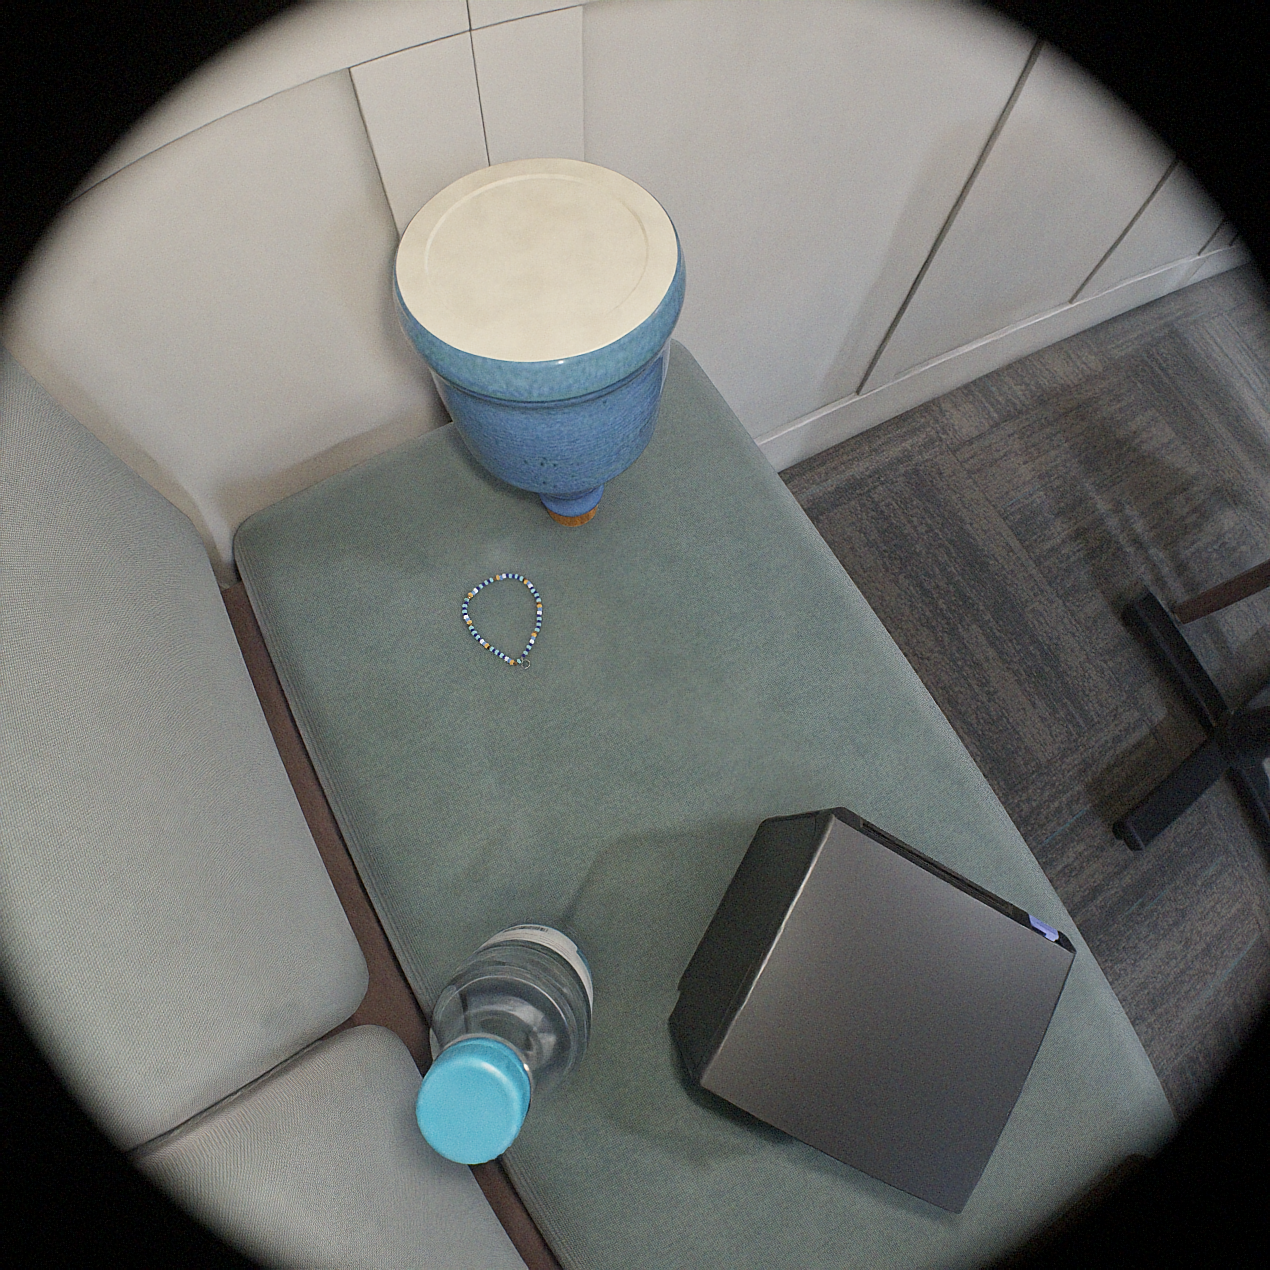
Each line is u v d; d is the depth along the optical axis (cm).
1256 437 112.7
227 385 38.9
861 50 39.1
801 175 48.3
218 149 26.4
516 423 26.5
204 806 25.8
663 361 27.9
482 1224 27.9
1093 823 87.0
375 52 25.8
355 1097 24.8
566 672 41.3
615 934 36.7
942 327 86.9
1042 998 24.8
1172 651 90.5
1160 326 119.7
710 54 35.1
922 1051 24.0
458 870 37.2
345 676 40.4
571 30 29.5
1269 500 107.9
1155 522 103.7
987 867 38.9
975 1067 23.9
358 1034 30.4
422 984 35.7
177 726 26.7
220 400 39.6
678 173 42.7
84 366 31.8
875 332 78.6
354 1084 25.5
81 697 20.8
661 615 42.8
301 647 40.8
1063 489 104.3
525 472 30.5
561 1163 32.7
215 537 50.3
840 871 26.0
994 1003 24.7
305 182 30.6
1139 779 89.4
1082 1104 34.5
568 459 29.2
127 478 32.6
